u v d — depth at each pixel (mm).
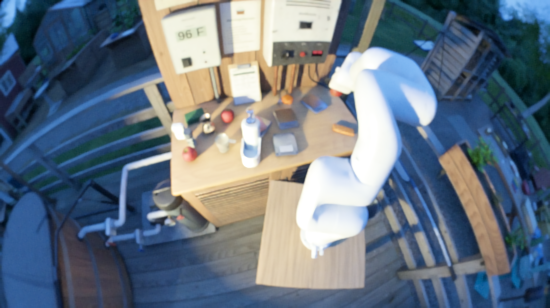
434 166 2023
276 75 934
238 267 1327
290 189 758
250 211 1290
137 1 2620
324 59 846
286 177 959
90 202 1379
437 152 863
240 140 876
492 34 1200
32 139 644
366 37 1018
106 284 798
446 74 2565
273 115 976
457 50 2032
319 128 957
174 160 791
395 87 265
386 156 283
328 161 345
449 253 837
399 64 317
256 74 924
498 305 366
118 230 1312
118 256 1137
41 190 1063
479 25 1368
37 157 764
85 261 704
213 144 852
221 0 556
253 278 1295
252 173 794
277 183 767
